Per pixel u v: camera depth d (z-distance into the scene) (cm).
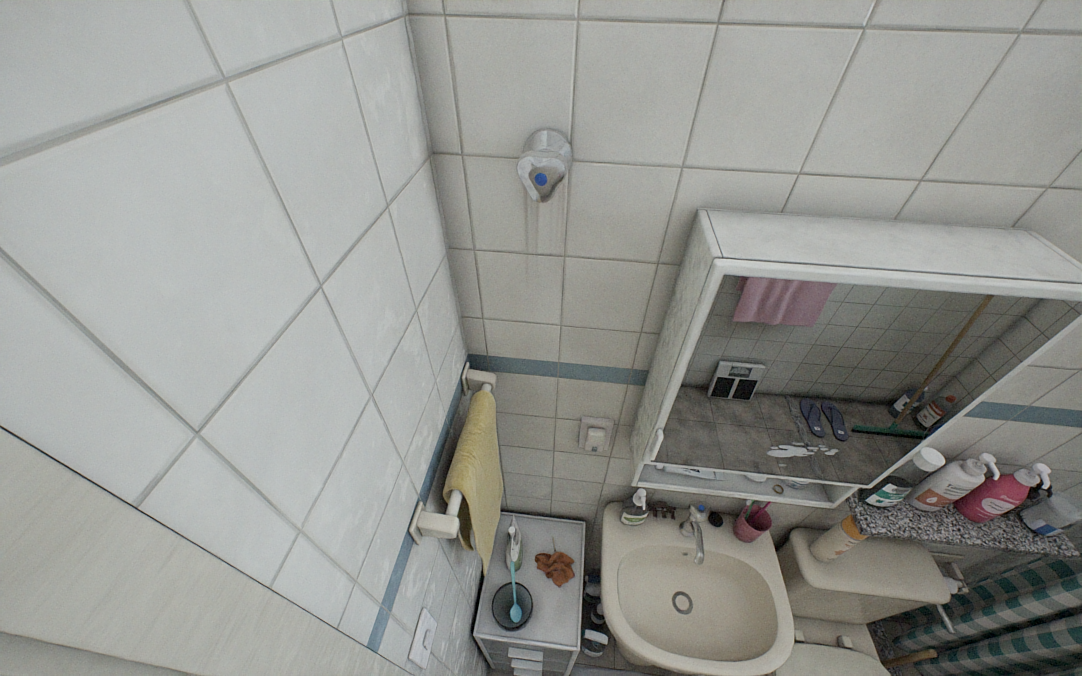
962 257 49.2
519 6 44.3
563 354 82.0
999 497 86.6
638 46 45.5
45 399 17.2
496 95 50.6
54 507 17.5
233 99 24.8
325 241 34.8
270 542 31.5
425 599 71.7
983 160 49.5
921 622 152.3
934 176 51.3
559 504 131.6
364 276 41.7
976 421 81.9
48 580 17.5
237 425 27.3
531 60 47.6
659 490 117.3
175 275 22.2
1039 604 108.7
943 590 110.6
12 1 15.2
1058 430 81.0
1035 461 88.6
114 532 20.0
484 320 77.9
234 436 27.1
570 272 67.9
